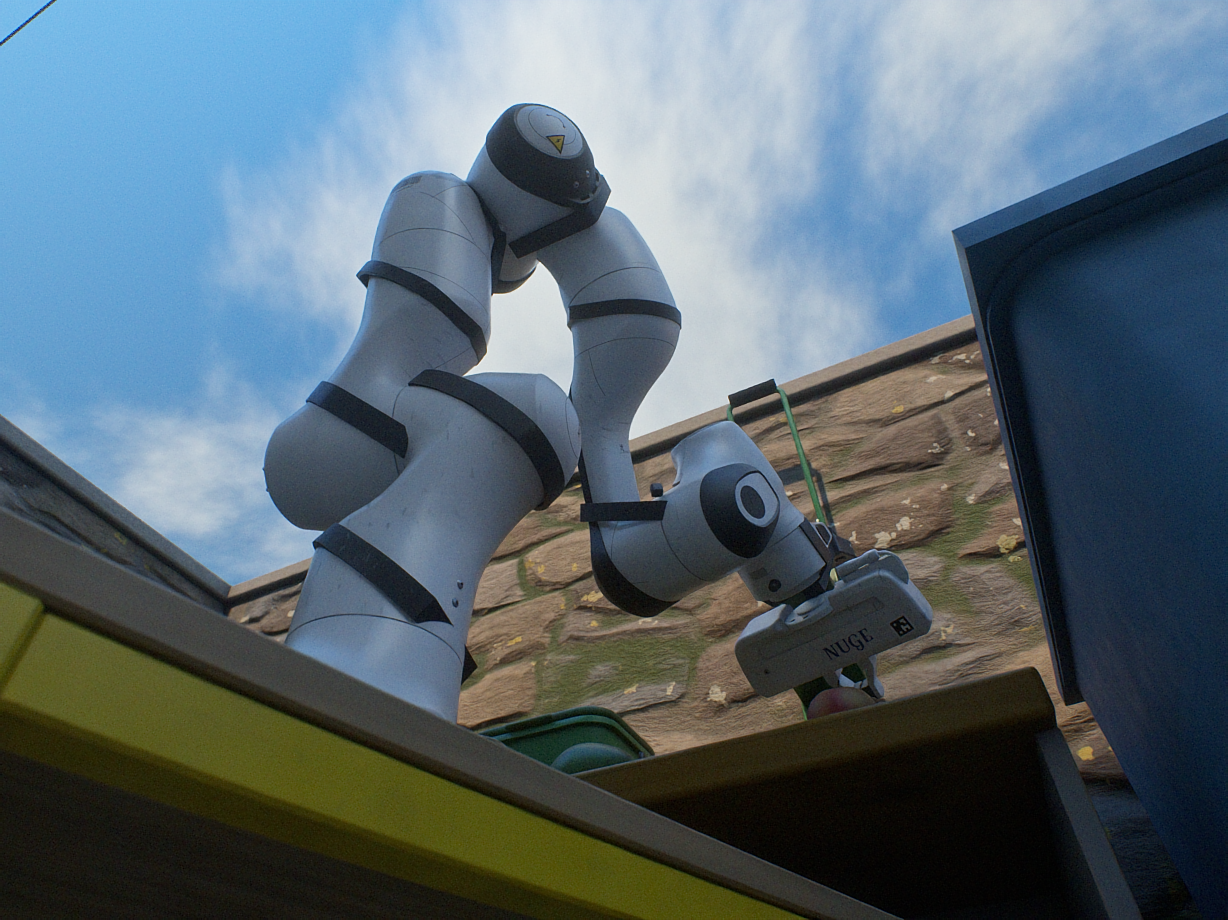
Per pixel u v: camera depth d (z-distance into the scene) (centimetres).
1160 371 37.4
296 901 31.0
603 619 138.0
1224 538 32.5
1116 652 57.0
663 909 26.2
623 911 24.7
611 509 72.8
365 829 19.3
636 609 72.2
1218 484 33.2
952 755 55.4
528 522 165.4
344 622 43.0
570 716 97.6
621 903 24.8
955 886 77.8
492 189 73.4
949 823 65.0
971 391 133.9
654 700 122.0
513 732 99.7
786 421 150.1
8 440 157.8
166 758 16.5
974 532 115.7
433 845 20.6
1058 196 44.6
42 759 16.3
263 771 18.0
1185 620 38.8
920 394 138.9
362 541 47.2
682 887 27.5
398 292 62.5
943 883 76.9
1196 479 34.2
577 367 77.4
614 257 75.4
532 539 161.1
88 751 15.9
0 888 30.5
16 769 22.2
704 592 131.7
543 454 55.1
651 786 61.1
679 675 123.0
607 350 74.2
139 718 16.5
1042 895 81.2
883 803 61.4
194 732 17.3
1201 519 33.7
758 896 31.0
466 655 48.9
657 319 74.3
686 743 114.5
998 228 45.4
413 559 47.2
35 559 16.3
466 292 64.5
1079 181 44.6
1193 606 36.8
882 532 123.3
